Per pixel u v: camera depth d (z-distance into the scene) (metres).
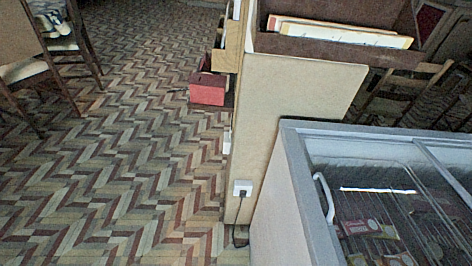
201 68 0.938
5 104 1.853
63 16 1.636
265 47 0.452
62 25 1.590
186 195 1.433
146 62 2.727
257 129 0.811
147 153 1.653
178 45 3.249
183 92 2.331
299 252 0.498
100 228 1.215
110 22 3.600
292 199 0.567
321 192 0.554
